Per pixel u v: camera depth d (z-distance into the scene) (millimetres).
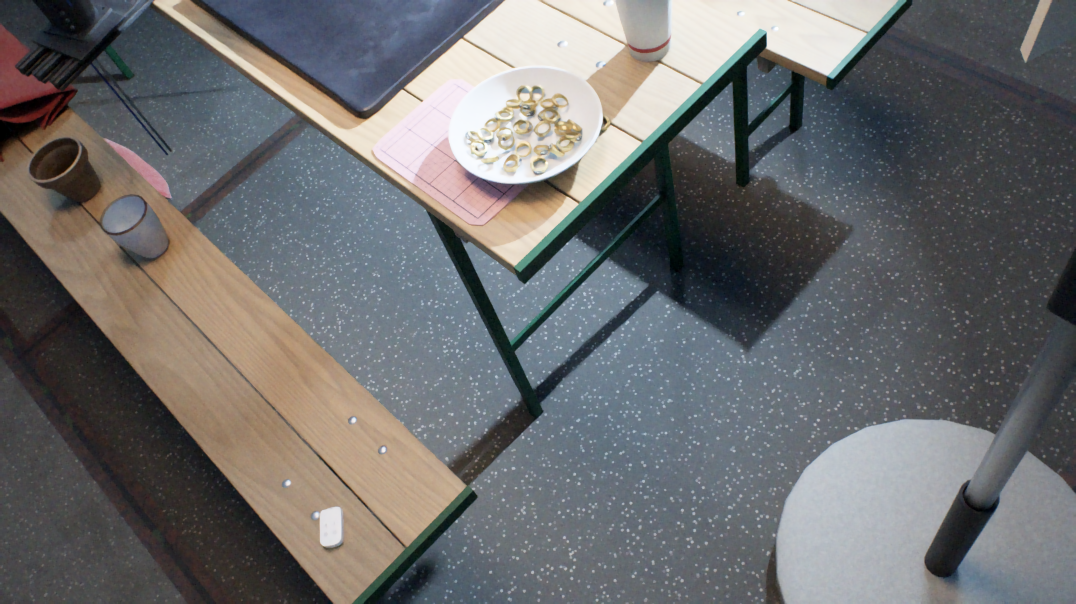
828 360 1840
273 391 1501
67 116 1975
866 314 1875
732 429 1806
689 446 1806
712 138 2191
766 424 1797
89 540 1969
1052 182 1945
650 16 1216
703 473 1772
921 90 2139
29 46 2948
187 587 1867
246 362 1542
